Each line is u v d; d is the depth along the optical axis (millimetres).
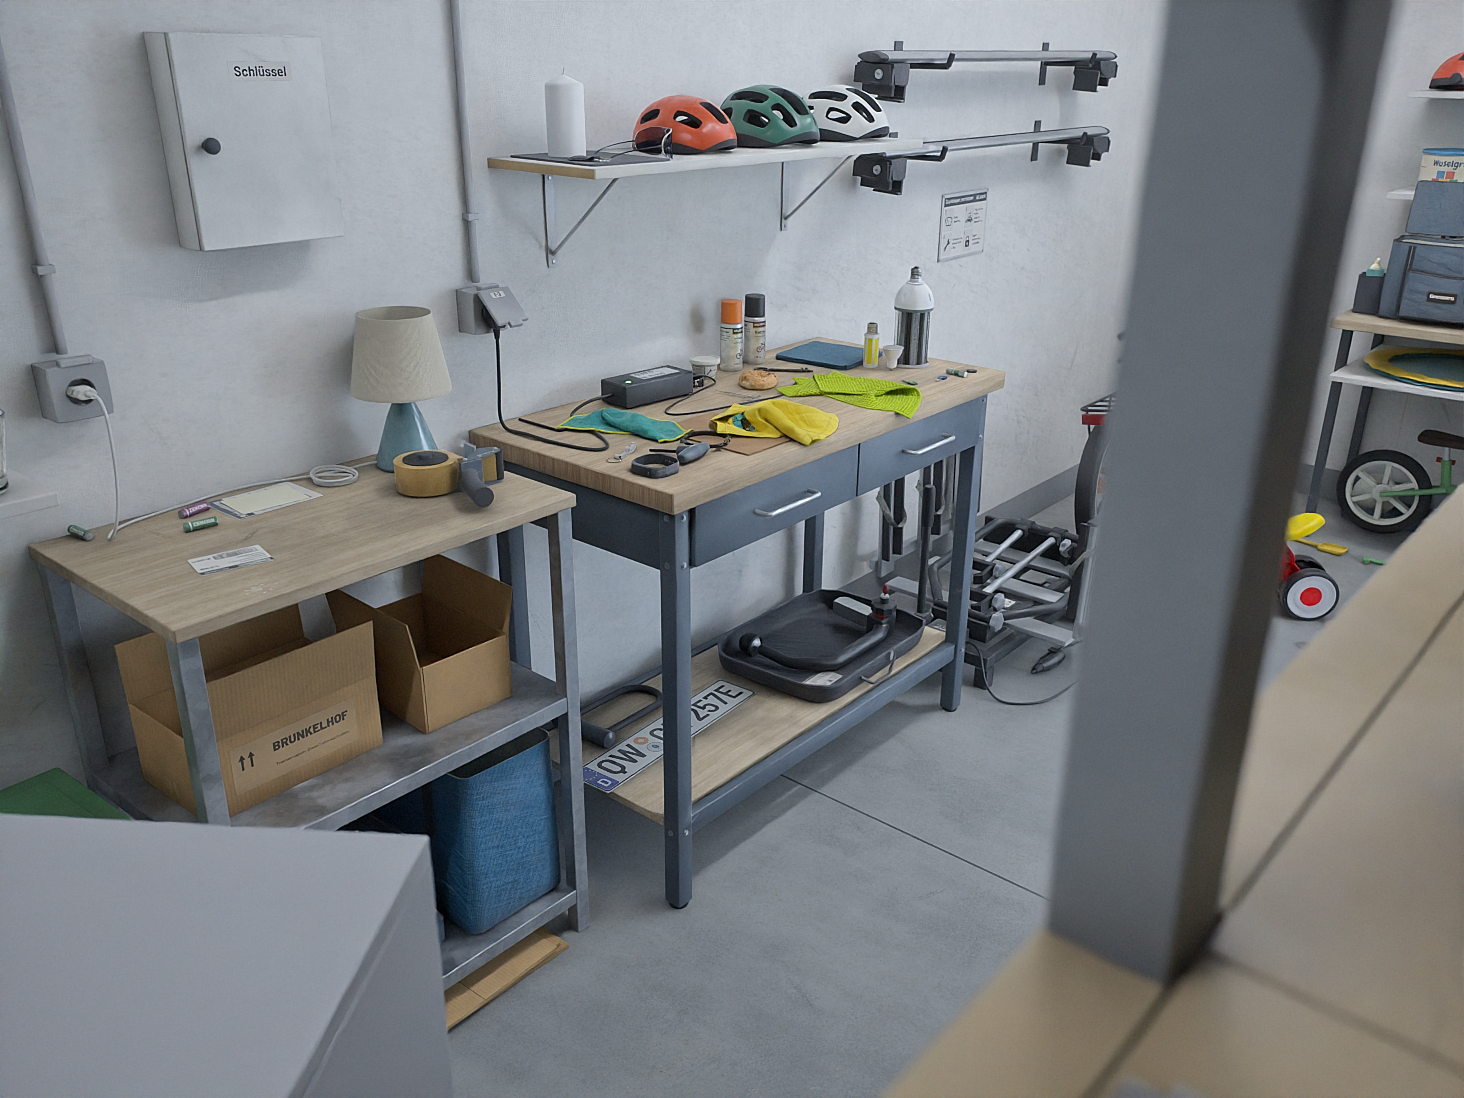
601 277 2568
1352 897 376
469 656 2083
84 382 1799
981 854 2625
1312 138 256
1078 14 3829
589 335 2584
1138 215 284
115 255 1818
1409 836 405
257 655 2030
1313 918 366
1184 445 292
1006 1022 325
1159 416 294
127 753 2000
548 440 2310
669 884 2435
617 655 2918
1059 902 356
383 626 2030
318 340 2104
